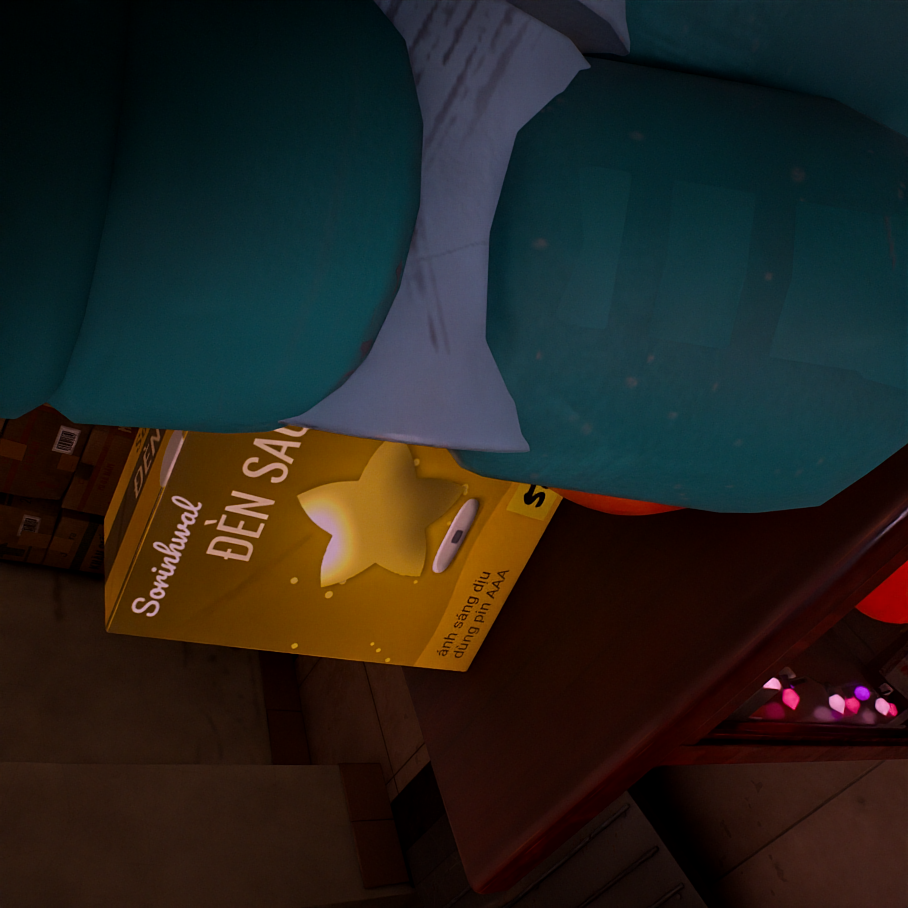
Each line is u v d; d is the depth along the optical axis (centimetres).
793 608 18.1
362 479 21.6
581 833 103.6
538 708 24.2
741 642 18.9
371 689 157.4
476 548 25.1
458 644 26.9
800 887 92.4
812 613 18.3
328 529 21.8
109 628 19.7
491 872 23.9
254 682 180.4
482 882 24.1
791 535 18.6
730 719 39.8
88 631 163.8
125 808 109.9
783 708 46.2
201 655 177.5
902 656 62.7
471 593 26.0
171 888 104.4
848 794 91.1
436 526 23.8
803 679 49.4
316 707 175.7
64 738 140.6
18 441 145.5
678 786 111.1
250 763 160.9
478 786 25.5
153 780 116.2
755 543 19.4
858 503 17.4
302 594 22.4
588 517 24.9
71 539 166.8
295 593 22.2
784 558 18.6
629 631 22.0
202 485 19.2
